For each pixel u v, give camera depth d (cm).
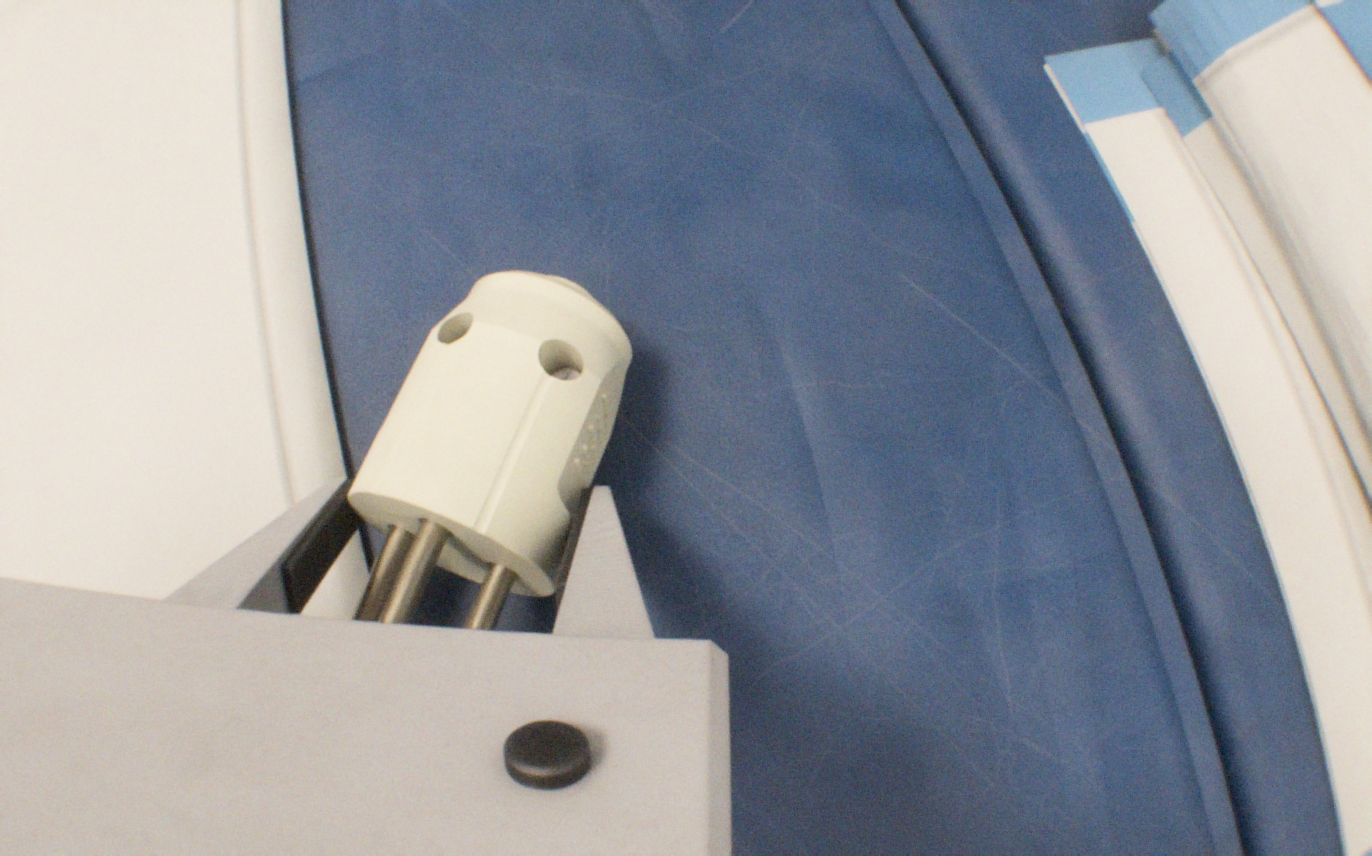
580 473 16.0
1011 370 18.0
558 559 15.2
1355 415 16.2
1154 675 16.2
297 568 13.6
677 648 7.8
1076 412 17.8
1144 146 19.0
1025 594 16.8
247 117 20.6
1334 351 16.6
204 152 20.4
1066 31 20.2
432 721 6.8
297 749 6.3
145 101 21.0
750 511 17.6
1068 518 17.1
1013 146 19.4
